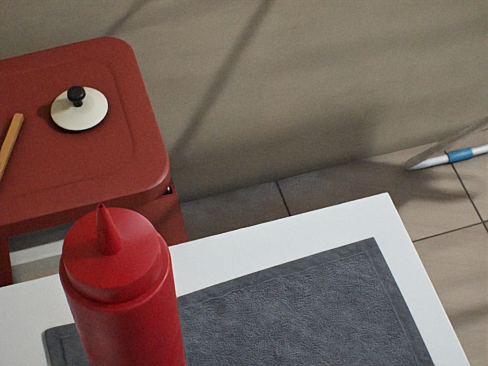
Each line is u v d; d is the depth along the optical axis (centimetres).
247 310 61.7
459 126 177.4
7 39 126.6
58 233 114.6
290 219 66.3
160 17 132.5
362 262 64.0
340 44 148.6
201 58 141.8
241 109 154.3
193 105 149.9
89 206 107.5
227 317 61.4
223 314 61.5
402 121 170.5
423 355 59.7
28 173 109.5
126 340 45.7
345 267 63.7
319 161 172.7
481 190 172.3
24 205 106.5
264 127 159.9
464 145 178.8
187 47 139.0
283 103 156.3
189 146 157.9
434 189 172.4
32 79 118.6
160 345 47.8
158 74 141.8
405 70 158.8
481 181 173.6
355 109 163.4
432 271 161.8
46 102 116.2
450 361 59.6
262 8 137.1
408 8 146.3
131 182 108.6
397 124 170.8
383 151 176.4
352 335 60.6
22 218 105.7
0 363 59.3
